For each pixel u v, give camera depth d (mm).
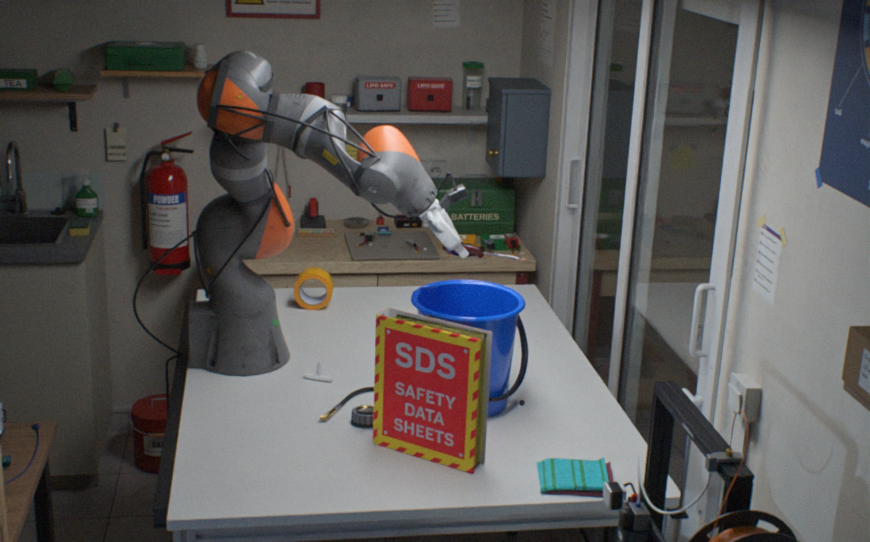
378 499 2342
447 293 2842
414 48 4244
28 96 3897
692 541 1749
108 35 4066
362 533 2323
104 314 4263
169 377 4497
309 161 4315
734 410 2307
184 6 4075
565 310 3906
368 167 2496
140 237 4308
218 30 4118
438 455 2490
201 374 2903
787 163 2147
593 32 3559
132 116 4166
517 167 3932
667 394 2040
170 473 2418
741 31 2368
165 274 4179
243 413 2698
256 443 2556
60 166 4182
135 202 4264
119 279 4346
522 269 3987
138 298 4380
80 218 4119
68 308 3812
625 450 2591
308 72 4212
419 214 2597
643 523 2032
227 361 2899
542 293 4019
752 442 2313
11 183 4167
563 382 2940
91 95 3963
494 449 2572
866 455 1878
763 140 2248
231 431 2607
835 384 1977
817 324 2038
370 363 3011
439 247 4083
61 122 4135
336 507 2305
